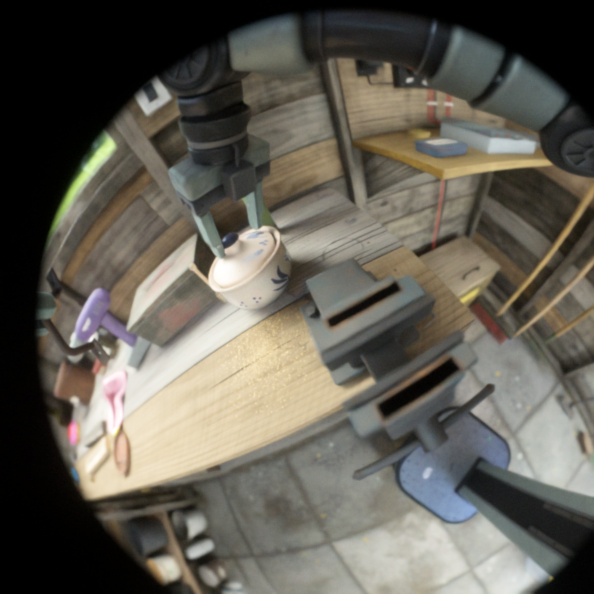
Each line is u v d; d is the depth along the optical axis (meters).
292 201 0.537
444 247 0.987
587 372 0.599
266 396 0.254
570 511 0.127
